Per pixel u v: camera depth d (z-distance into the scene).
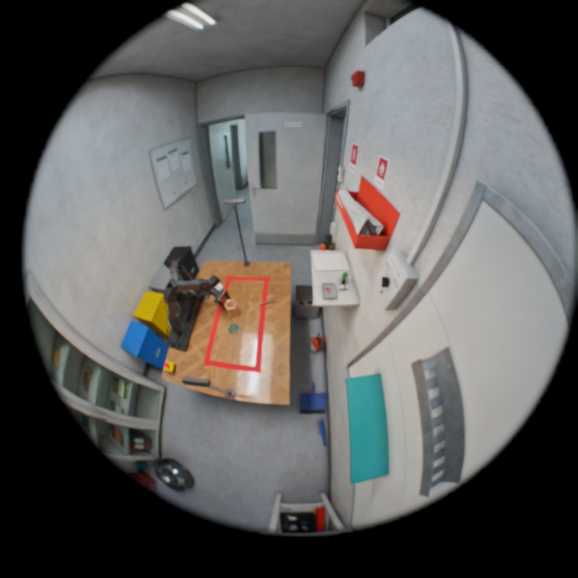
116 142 0.680
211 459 0.637
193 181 2.331
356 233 0.588
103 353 0.632
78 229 0.506
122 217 1.056
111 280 0.936
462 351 0.176
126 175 0.983
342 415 0.822
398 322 0.405
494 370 0.092
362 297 0.823
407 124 0.368
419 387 0.202
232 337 1.086
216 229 3.332
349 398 0.394
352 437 0.293
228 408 1.140
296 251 2.899
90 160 0.449
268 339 1.103
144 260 1.452
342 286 0.901
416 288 0.411
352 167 0.972
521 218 0.081
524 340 0.056
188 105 1.554
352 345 0.891
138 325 1.100
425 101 0.249
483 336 0.140
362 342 0.757
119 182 0.913
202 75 1.247
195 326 1.106
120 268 1.071
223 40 0.521
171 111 1.277
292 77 1.599
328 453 0.834
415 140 0.355
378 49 0.304
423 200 0.375
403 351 0.360
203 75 1.259
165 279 1.569
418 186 0.389
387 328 0.460
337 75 1.015
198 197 2.601
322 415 1.164
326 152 2.031
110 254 0.931
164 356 1.283
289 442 0.938
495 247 0.139
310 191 2.375
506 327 0.098
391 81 0.353
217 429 0.937
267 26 0.431
